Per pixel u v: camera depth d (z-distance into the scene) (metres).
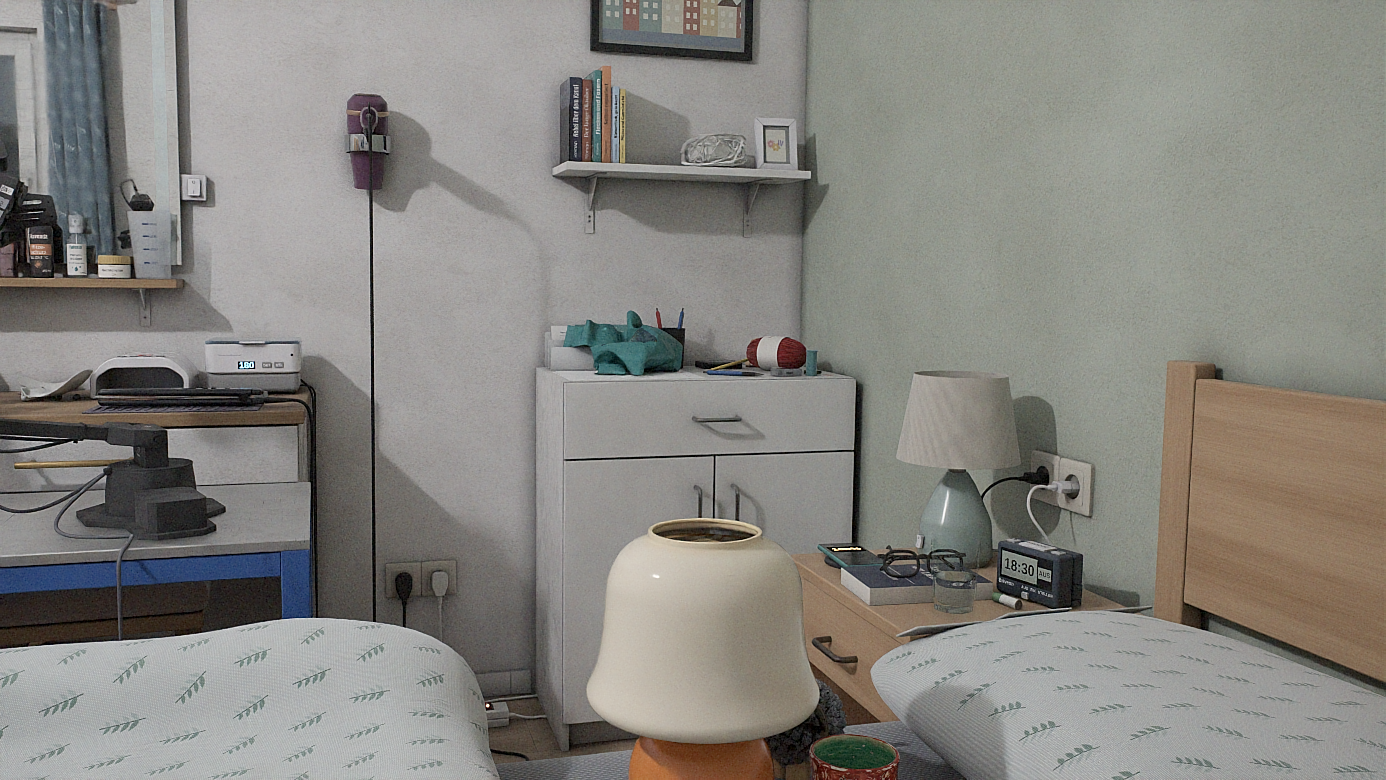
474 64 2.671
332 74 2.587
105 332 2.508
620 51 2.748
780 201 2.913
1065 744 1.046
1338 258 1.353
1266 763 0.957
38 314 2.468
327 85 2.586
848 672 1.730
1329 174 1.364
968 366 2.164
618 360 2.609
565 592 2.449
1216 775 0.947
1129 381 1.718
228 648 1.148
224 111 2.532
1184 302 1.603
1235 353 1.512
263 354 2.434
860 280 2.614
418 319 2.691
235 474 2.168
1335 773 0.941
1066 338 1.868
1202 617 1.578
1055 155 1.889
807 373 2.630
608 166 2.590
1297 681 1.145
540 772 1.250
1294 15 1.411
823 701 1.222
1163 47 1.637
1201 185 1.568
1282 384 1.437
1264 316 1.464
